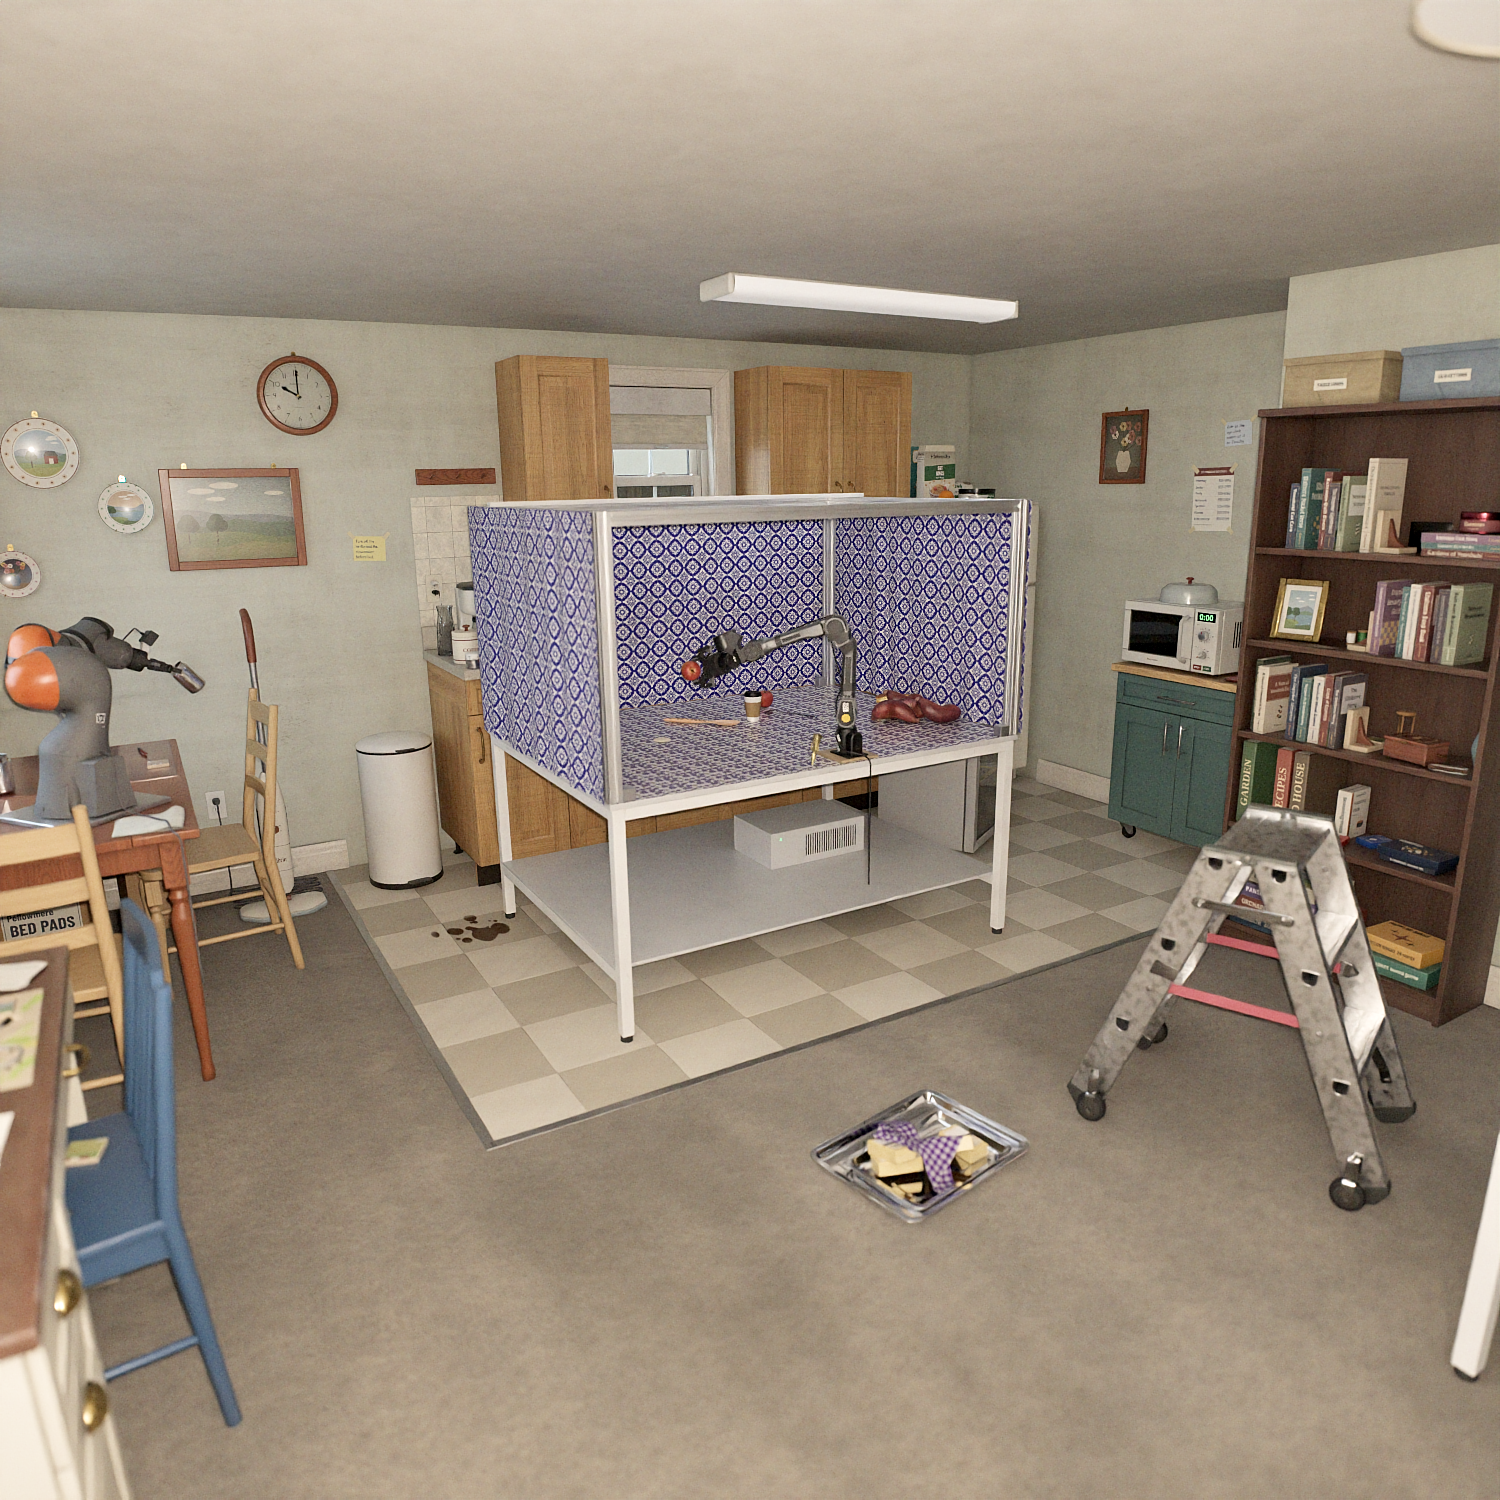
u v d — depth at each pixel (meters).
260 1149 2.632
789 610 4.449
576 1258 2.251
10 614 3.795
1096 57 1.632
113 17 1.413
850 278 3.482
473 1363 1.976
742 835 4.004
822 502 4.369
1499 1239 1.795
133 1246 1.680
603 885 3.726
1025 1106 2.775
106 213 2.431
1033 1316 2.069
